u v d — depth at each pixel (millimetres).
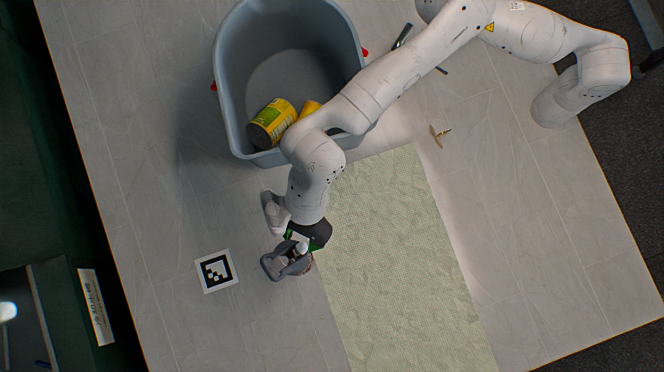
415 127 1357
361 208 1323
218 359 1266
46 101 1458
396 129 1356
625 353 2102
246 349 1270
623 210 2191
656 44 2057
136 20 1400
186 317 1281
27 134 1305
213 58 1107
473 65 1383
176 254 1304
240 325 1278
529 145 1350
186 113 1360
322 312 1284
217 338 1273
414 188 1332
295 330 1277
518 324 1281
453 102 1367
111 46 1388
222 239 1310
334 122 831
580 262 1304
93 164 1339
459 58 1386
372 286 1293
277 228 936
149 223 1316
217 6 1406
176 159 1341
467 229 1316
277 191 1330
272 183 1333
